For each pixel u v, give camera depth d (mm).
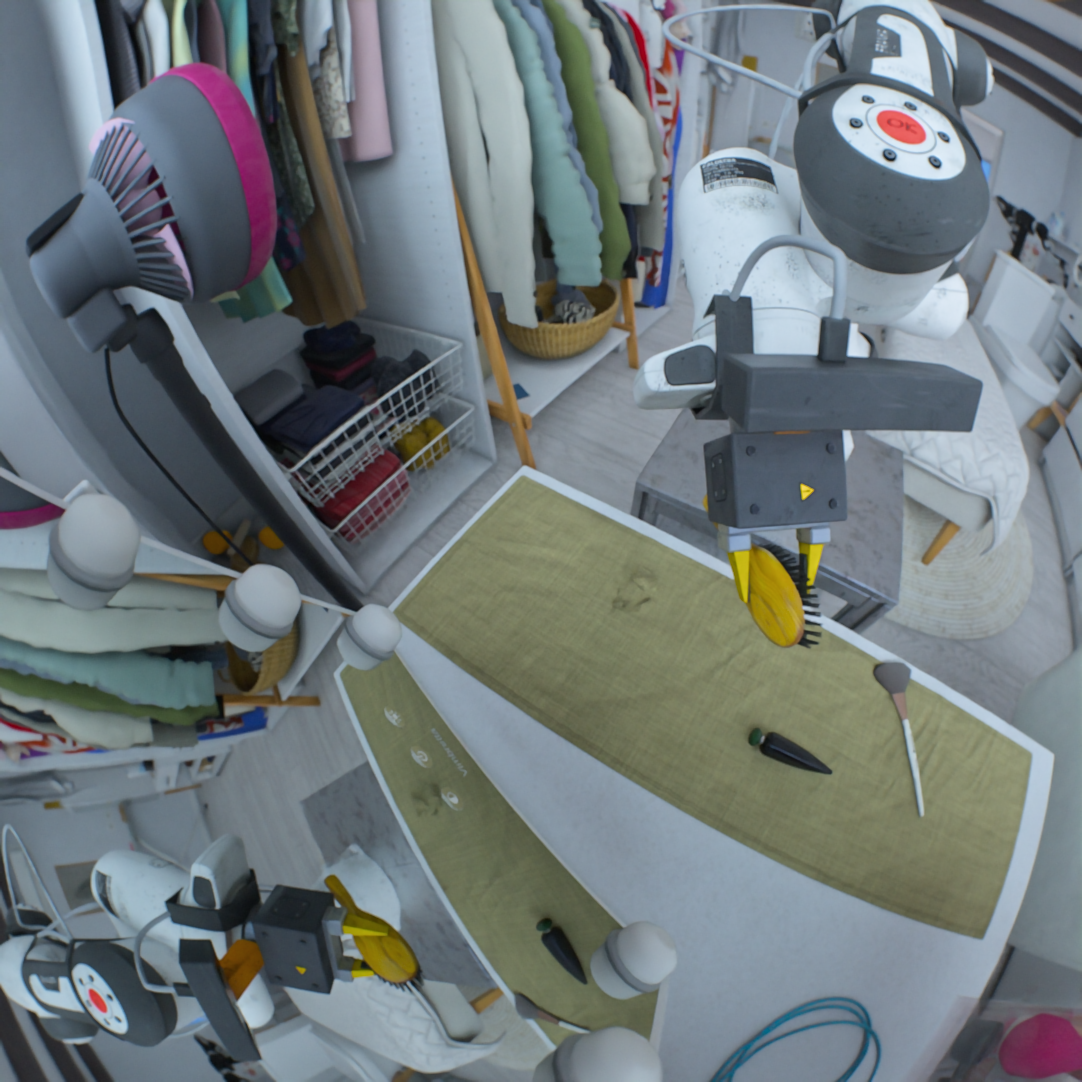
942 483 839
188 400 320
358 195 742
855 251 145
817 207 137
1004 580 996
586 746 351
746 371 138
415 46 391
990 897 208
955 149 74
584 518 490
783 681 373
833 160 111
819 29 158
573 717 366
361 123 505
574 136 640
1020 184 1257
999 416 782
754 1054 178
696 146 1583
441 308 910
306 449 780
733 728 352
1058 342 1235
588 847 303
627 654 397
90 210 123
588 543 471
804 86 116
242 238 235
